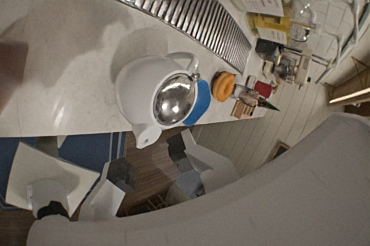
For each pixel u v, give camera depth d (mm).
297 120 1247
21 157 229
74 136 965
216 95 394
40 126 140
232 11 327
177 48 264
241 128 1728
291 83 1177
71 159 1002
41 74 121
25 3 59
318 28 242
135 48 206
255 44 527
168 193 2661
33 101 123
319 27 238
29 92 114
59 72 139
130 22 178
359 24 136
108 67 189
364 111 437
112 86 208
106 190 67
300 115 1222
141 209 2269
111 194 69
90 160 1160
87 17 133
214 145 1997
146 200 2237
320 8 262
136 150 1561
